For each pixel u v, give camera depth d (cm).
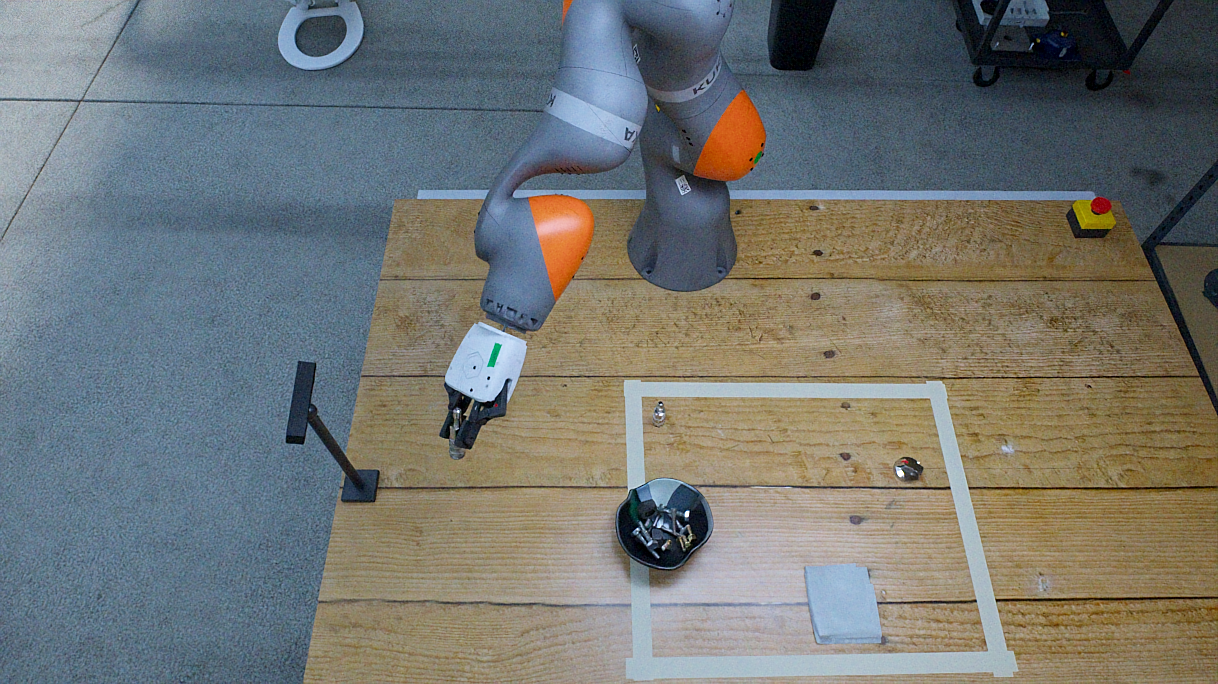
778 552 138.4
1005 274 171.0
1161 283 201.0
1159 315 165.3
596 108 103.5
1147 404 154.0
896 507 142.8
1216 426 151.4
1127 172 297.5
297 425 112.9
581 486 145.0
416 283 169.7
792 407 153.7
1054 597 134.1
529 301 110.5
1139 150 303.7
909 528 140.7
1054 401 154.4
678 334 162.7
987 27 297.2
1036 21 319.1
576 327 163.7
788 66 325.9
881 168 298.2
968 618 132.3
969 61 331.6
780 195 183.7
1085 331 163.1
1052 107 316.6
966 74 327.2
